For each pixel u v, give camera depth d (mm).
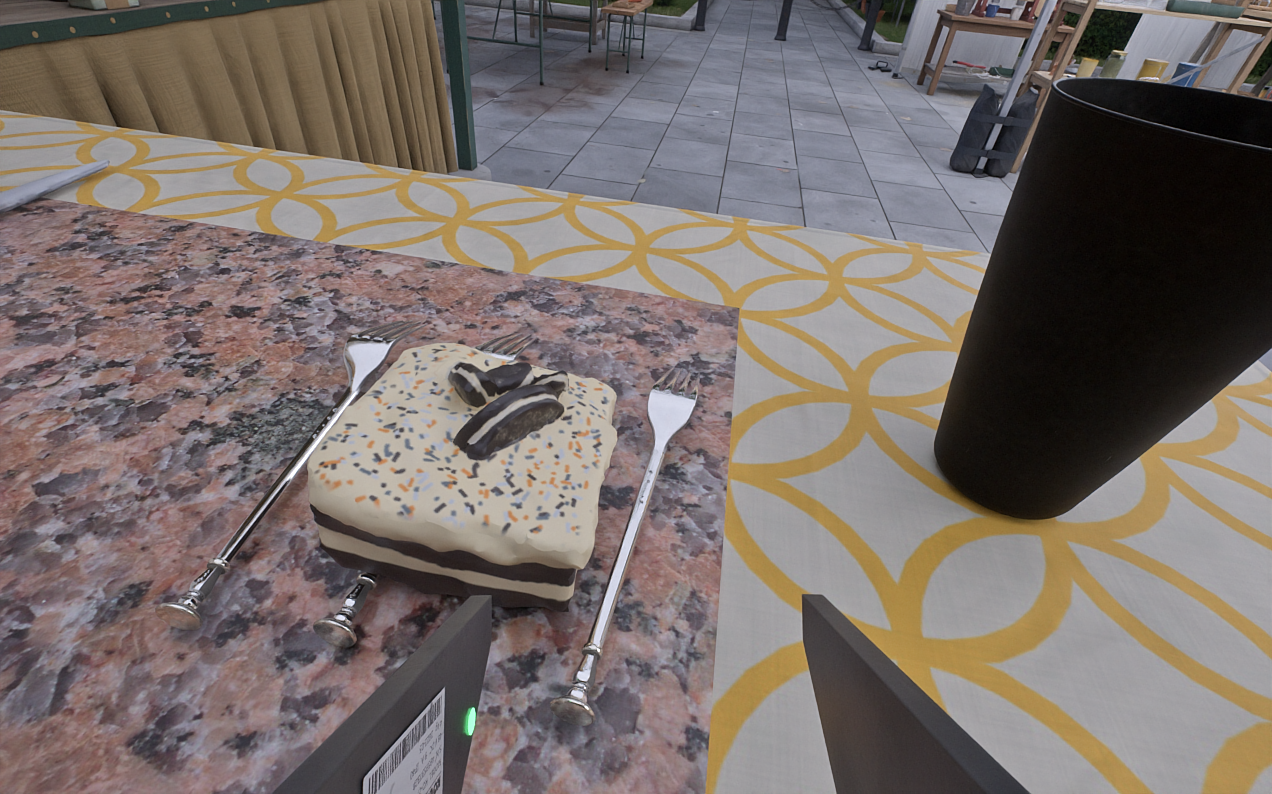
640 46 6128
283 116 1376
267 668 165
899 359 316
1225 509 247
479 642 122
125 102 1020
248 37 1267
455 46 2156
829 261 406
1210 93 193
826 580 204
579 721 157
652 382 281
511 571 168
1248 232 141
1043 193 173
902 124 4368
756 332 326
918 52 5766
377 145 1760
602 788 149
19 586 178
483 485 166
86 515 199
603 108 4029
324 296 317
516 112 3774
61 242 339
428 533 155
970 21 4944
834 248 423
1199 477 261
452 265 356
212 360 268
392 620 179
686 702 167
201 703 157
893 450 259
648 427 256
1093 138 156
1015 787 61
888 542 219
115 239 347
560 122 3678
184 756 147
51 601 175
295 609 179
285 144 1401
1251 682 187
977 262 424
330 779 64
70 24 933
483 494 164
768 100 4633
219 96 1198
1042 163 174
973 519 231
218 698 158
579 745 156
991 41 5617
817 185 3135
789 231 441
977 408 215
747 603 194
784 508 228
